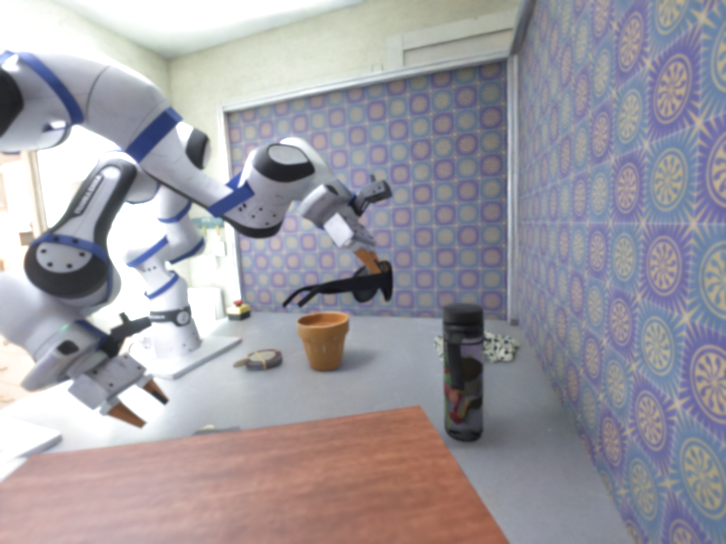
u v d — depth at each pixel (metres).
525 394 0.671
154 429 0.613
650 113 0.314
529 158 0.898
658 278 0.308
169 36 1.730
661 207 0.301
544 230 0.749
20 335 0.450
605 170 0.422
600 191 0.439
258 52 1.772
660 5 0.288
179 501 0.140
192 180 0.552
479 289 1.186
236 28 1.706
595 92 0.445
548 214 0.712
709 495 0.237
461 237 1.181
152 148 0.474
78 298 0.467
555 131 0.644
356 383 0.763
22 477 0.156
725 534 0.219
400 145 1.201
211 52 1.865
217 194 0.574
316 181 0.572
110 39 1.635
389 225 1.255
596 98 0.442
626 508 0.364
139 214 1.702
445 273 1.216
